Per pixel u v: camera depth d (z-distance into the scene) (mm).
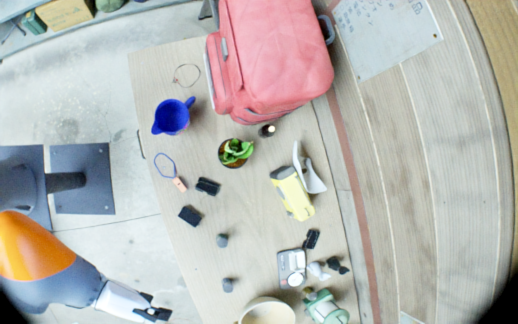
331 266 829
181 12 1749
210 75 724
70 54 1538
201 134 852
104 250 1377
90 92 1534
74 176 1271
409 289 553
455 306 374
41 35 1414
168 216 785
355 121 725
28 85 1432
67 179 1165
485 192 334
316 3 759
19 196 659
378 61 567
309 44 534
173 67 870
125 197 1476
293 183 790
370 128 668
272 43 516
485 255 319
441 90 416
